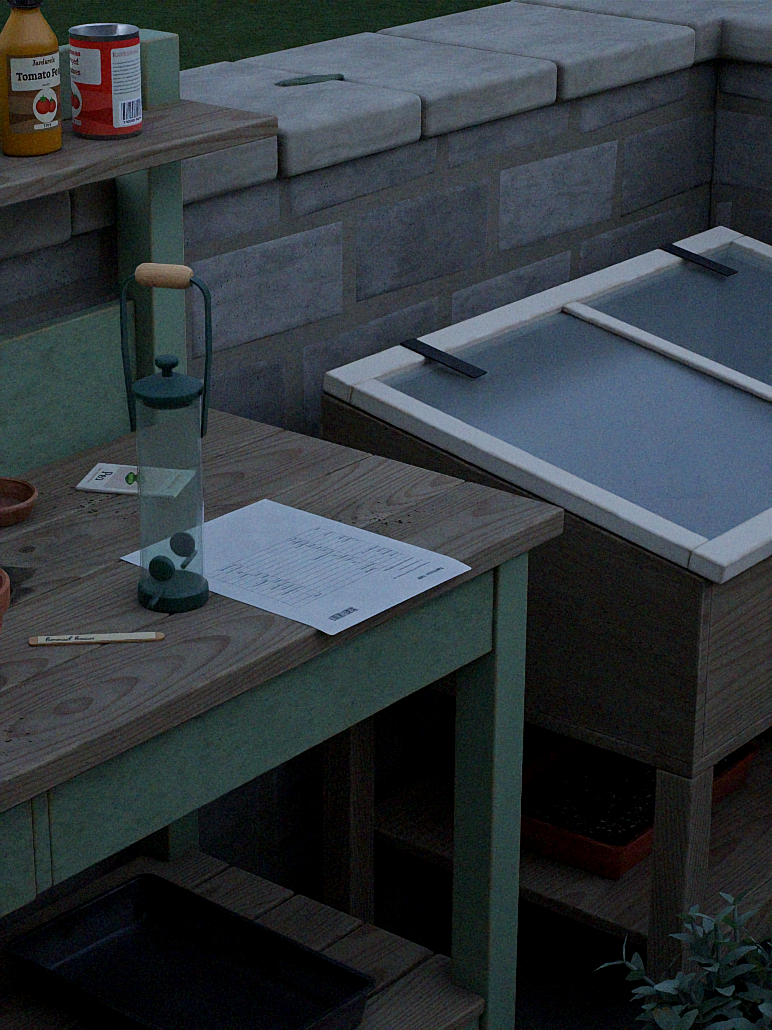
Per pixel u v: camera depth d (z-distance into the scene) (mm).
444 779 3416
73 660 2253
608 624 2871
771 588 2902
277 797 3358
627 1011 3278
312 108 3109
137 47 2591
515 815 2743
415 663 2528
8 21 2493
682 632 2806
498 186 3433
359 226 3208
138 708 2161
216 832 3268
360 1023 2733
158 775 2245
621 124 3640
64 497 2636
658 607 2818
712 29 3723
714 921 2818
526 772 3333
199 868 3063
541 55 3463
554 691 2952
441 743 3642
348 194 3172
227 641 2294
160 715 2173
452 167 3338
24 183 2439
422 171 3284
